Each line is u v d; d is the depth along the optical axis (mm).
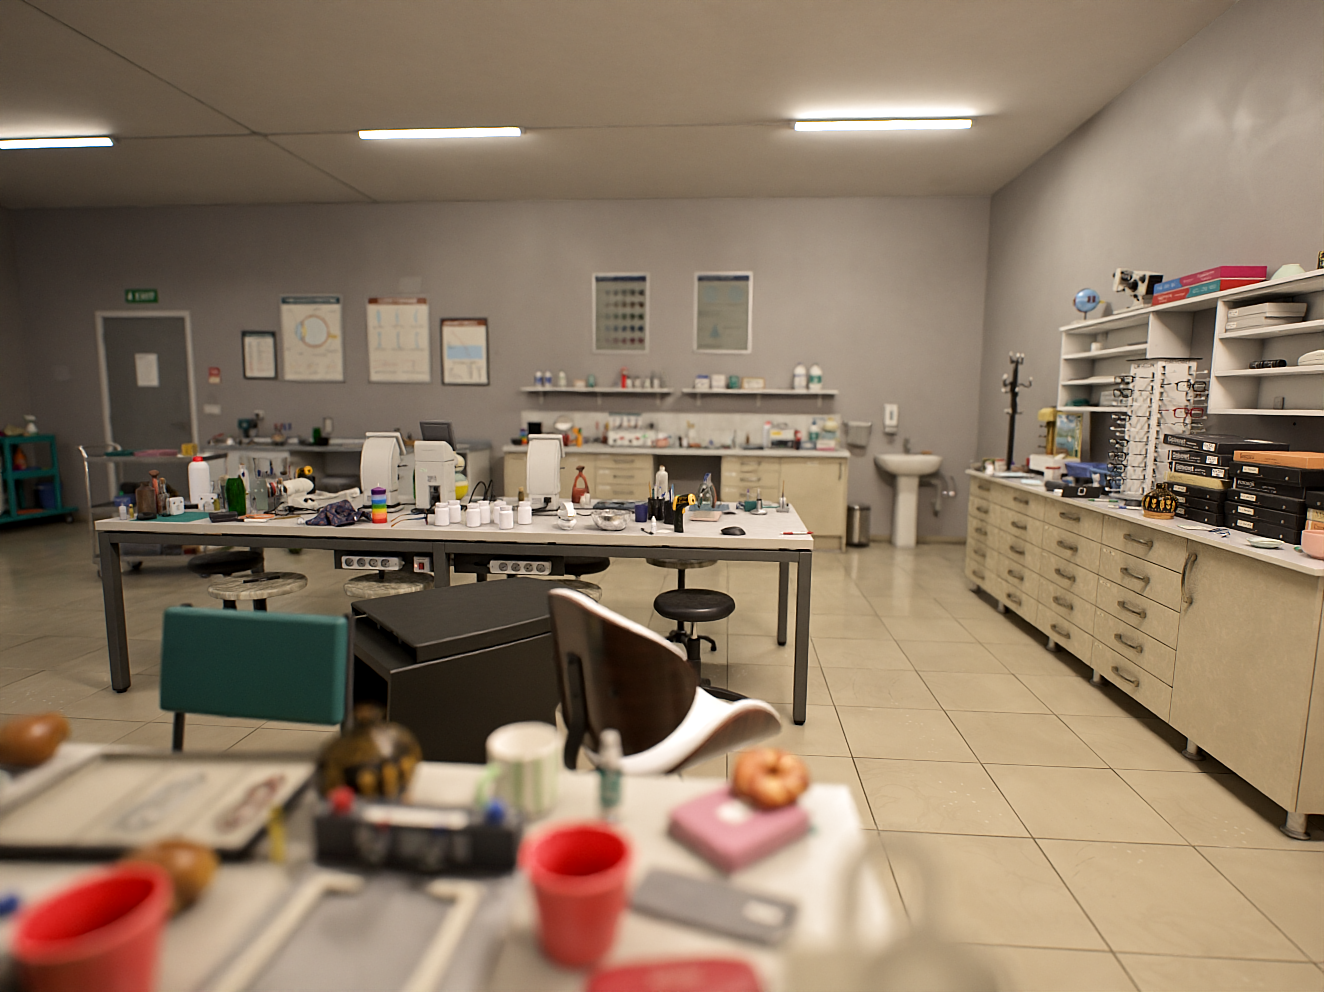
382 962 671
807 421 6721
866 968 363
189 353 7112
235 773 1014
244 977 638
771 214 6533
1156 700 2787
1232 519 2655
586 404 6876
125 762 1035
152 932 618
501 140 5160
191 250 6998
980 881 1956
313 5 3394
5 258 7040
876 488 6757
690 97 4397
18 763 1001
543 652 2167
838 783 2460
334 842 812
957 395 6597
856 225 6486
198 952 692
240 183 6237
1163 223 3805
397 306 6899
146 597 4633
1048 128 4805
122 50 3840
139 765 1031
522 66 4009
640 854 854
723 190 6326
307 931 709
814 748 2709
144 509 3156
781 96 4367
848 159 5480
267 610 4385
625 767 1489
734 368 6726
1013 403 5086
